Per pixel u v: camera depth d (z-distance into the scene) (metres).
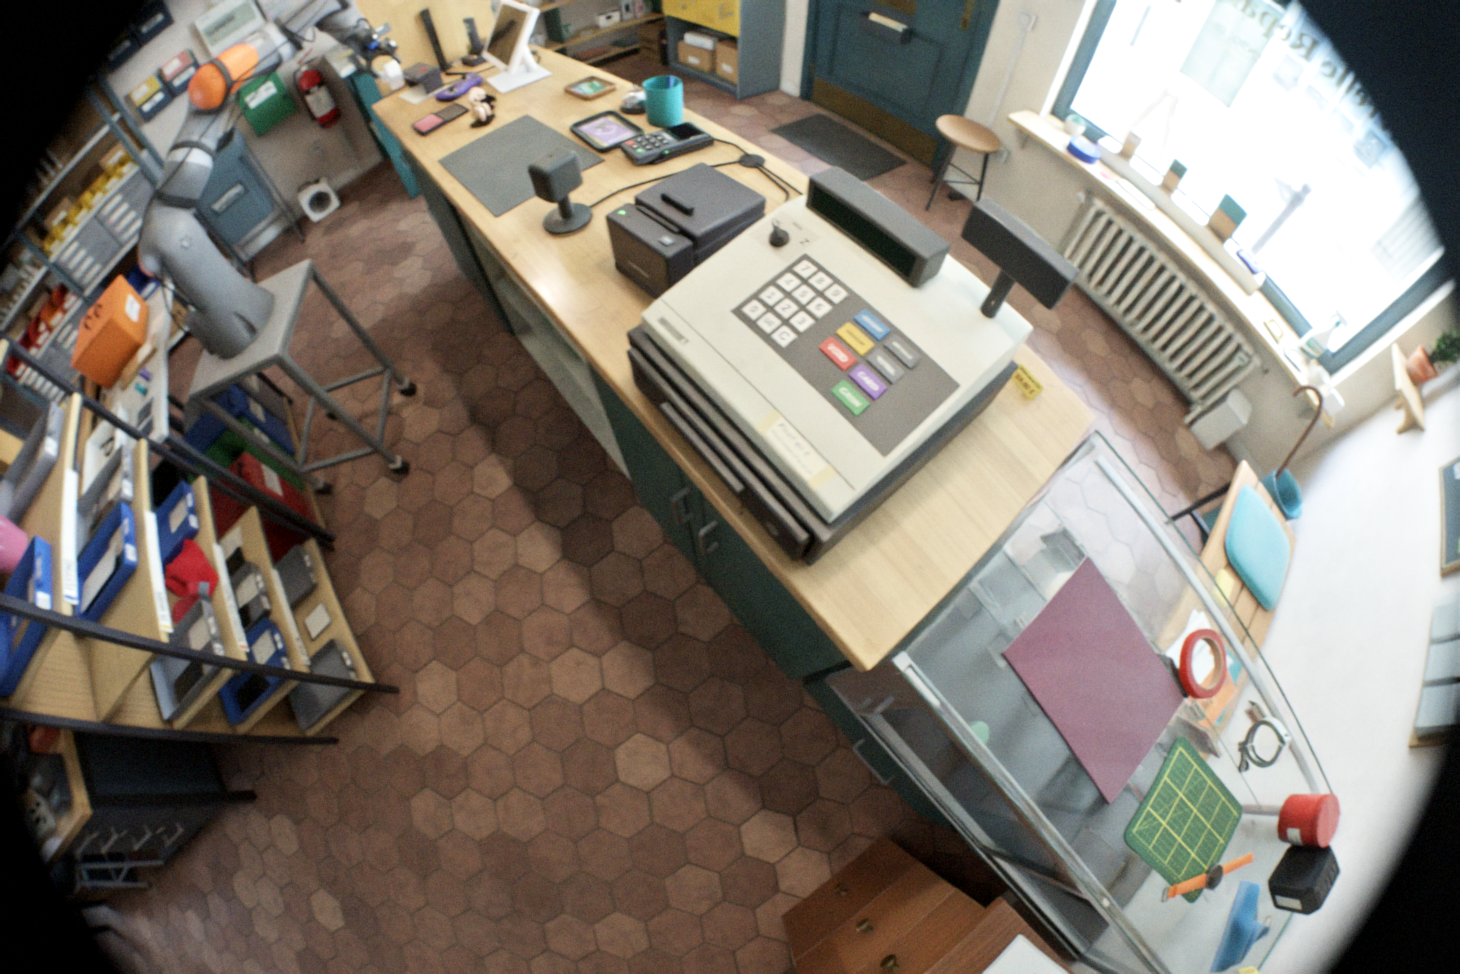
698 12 2.170
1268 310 1.260
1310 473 1.266
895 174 2.308
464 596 1.559
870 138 2.442
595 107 1.008
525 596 1.562
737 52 2.333
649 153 0.872
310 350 1.954
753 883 1.258
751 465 0.558
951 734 0.562
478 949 1.144
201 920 1.006
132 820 0.715
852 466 0.511
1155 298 1.729
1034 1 1.203
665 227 0.662
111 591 0.592
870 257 0.555
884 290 0.540
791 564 0.620
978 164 2.070
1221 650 0.540
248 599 1.073
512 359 1.876
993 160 1.983
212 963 0.932
